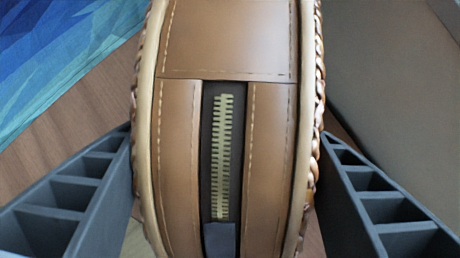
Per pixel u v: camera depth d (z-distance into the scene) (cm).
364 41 23.7
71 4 37.3
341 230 8.5
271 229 10.3
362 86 28.8
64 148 35.5
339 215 8.8
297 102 9.4
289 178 9.6
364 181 9.7
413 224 7.2
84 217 6.7
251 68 9.5
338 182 9.2
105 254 7.6
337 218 8.9
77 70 36.4
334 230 9.1
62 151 35.5
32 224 6.8
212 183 9.9
